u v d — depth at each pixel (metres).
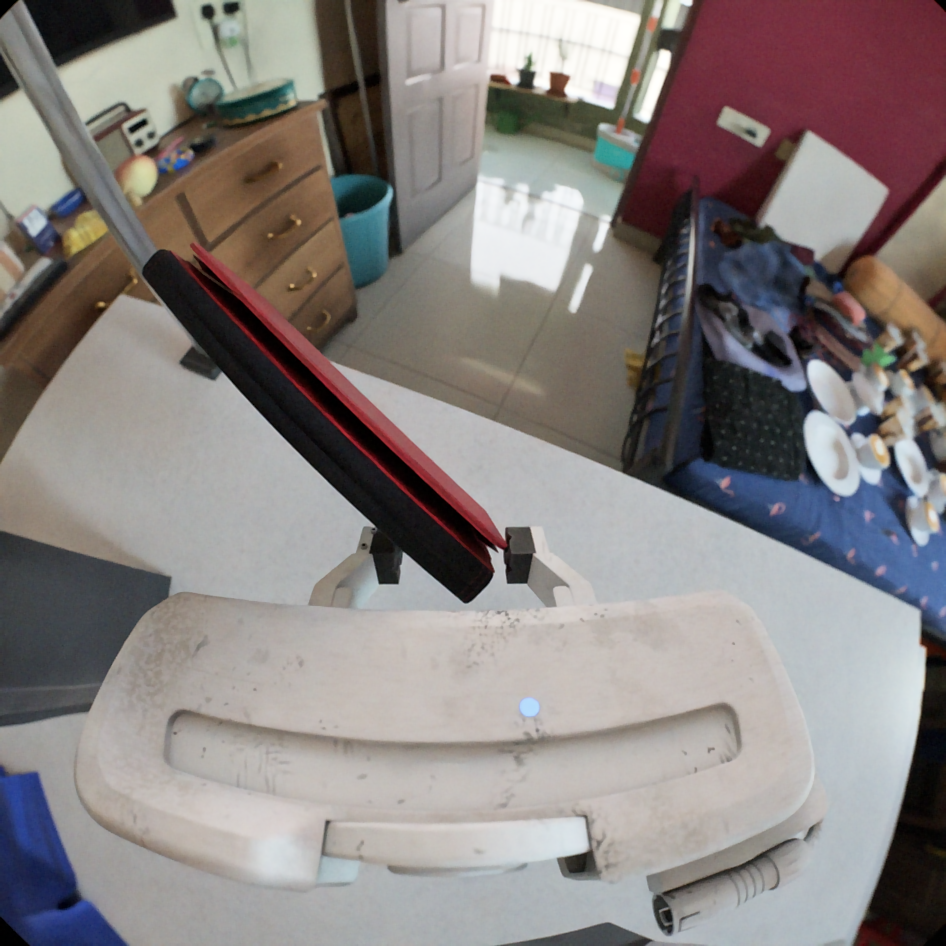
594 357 1.333
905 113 0.476
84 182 0.134
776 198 1.023
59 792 0.151
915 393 0.856
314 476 0.305
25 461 0.276
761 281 0.939
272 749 0.064
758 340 0.717
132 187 0.371
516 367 1.283
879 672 0.256
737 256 0.940
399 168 1.122
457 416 0.337
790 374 0.698
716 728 0.069
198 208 0.521
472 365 1.272
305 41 0.708
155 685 0.067
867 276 0.923
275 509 0.291
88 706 0.175
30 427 0.293
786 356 0.723
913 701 0.237
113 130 0.395
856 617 0.283
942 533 0.663
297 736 0.067
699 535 0.310
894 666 0.258
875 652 0.266
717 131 0.998
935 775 0.622
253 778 0.057
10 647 0.102
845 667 0.261
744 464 0.623
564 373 1.290
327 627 0.091
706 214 1.116
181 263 0.110
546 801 0.059
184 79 0.461
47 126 0.087
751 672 0.078
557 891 0.183
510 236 1.599
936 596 0.576
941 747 0.591
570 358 1.320
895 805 0.185
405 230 1.402
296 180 0.710
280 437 0.316
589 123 2.011
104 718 0.051
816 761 0.222
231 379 0.111
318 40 0.742
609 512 0.312
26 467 0.273
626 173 1.927
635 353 1.326
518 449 0.329
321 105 0.598
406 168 1.158
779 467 0.622
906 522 0.663
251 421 0.320
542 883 0.187
